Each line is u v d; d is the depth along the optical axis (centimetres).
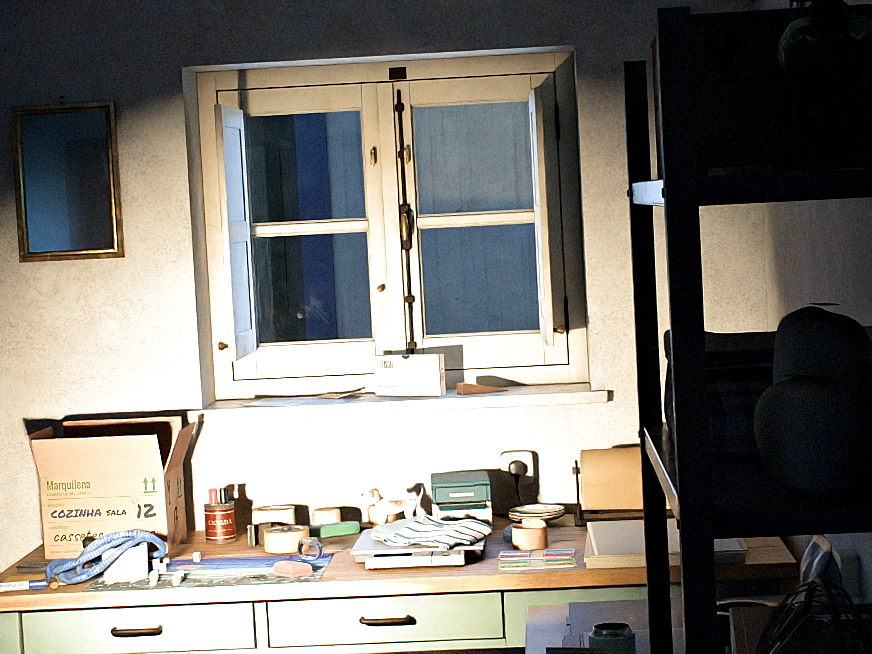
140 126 525.4
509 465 521.4
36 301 529.5
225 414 526.0
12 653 452.2
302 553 476.2
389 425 527.1
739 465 256.4
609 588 446.3
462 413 526.0
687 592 222.5
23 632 452.7
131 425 513.8
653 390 309.0
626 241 521.3
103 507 491.9
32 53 525.5
